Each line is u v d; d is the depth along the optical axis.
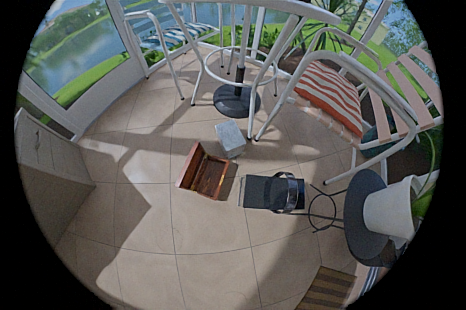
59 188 0.315
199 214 0.568
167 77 1.106
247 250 0.477
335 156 0.759
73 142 0.621
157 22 0.465
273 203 0.465
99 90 0.760
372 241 0.154
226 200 0.615
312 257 0.429
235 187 0.653
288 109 0.959
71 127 0.619
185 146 0.763
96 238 0.389
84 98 0.663
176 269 0.397
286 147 0.788
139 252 0.414
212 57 1.306
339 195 0.612
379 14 0.325
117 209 0.517
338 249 0.429
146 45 0.715
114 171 0.632
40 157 0.250
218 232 0.525
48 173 0.255
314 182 0.667
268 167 0.718
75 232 0.359
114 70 0.803
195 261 0.434
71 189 0.387
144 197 0.582
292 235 0.511
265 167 0.717
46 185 0.245
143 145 0.745
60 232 0.292
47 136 0.366
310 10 0.186
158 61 1.172
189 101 0.952
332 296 0.255
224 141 0.679
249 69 1.208
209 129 0.833
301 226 0.534
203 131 0.823
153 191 0.606
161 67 1.199
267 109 0.945
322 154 0.766
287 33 0.266
